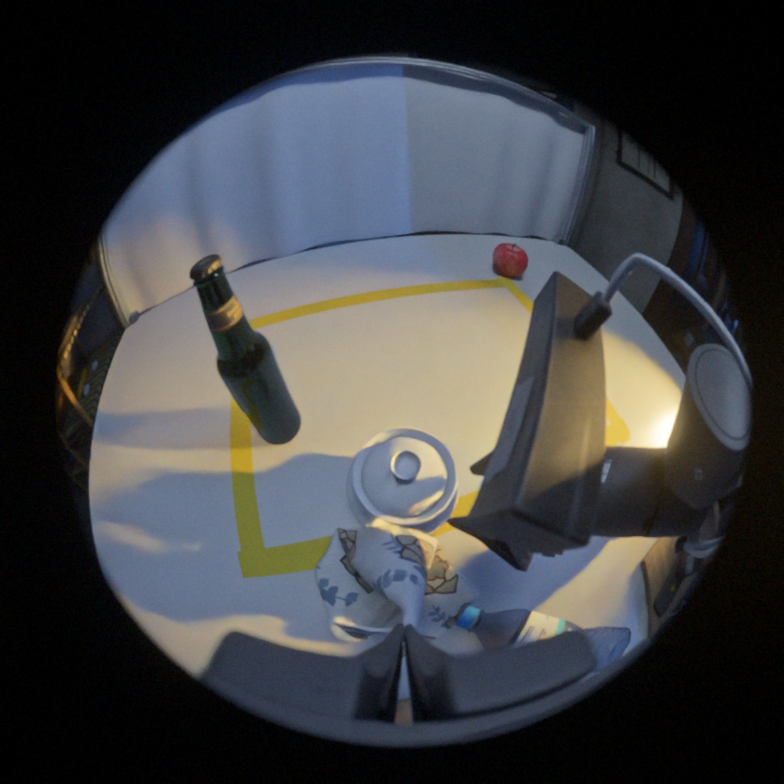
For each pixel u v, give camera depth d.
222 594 0.207
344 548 0.241
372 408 0.358
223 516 0.263
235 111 0.188
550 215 0.697
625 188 0.821
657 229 0.775
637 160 0.508
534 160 0.502
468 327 0.455
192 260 0.484
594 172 0.947
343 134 0.382
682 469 0.068
